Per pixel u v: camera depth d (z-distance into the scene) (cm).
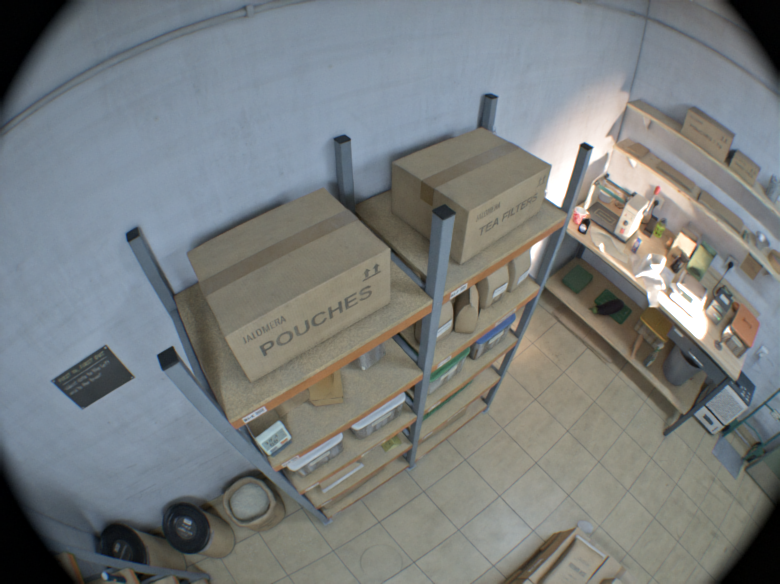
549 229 126.3
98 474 120.7
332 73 93.4
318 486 173.8
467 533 199.5
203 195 92.8
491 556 188.6
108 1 44.1
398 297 104.0
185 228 94.9
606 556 152.1
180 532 156.0
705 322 188.4
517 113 152.7
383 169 128.6
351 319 96.2
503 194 103.8
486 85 130.9
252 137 91.8
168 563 152.6
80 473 112.3
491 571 182.0
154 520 172.0
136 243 82.1
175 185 85.4
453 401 205.8
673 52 164.2
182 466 158.5
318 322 88.4
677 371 225.4
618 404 251.7
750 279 185.7
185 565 170.1
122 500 141.7
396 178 114.4
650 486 206.7
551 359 279.0
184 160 83.0
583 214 240.1
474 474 224.9
